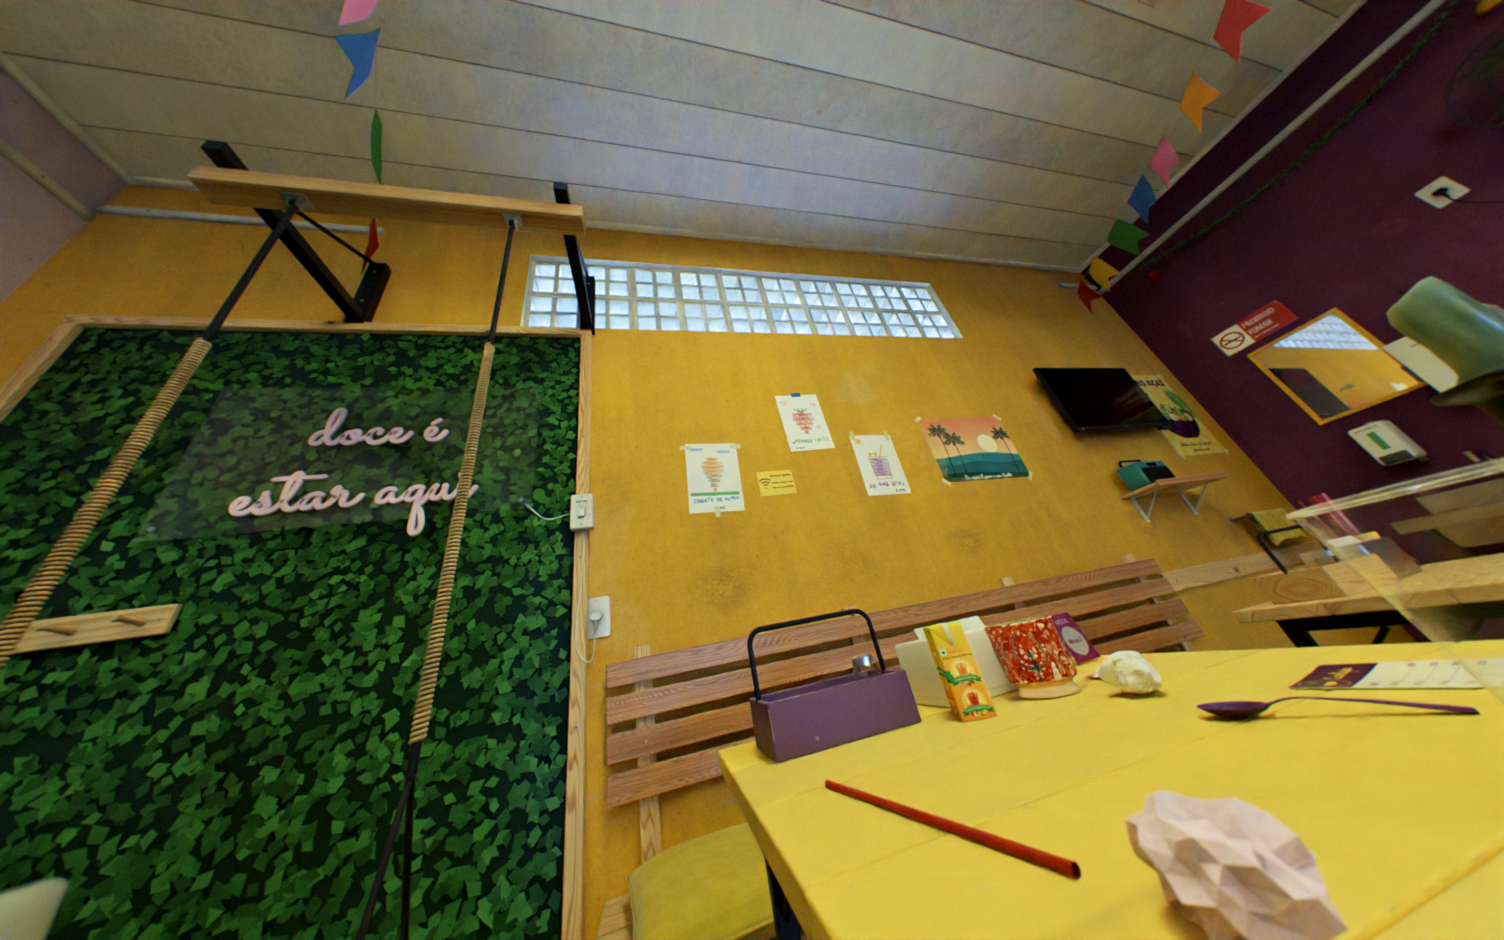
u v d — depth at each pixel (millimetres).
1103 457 2008
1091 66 1881
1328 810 181
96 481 1060
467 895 834
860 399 1856
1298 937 113
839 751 434
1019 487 1781
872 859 218
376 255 1689
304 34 1366
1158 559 1735
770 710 459
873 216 2358
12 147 1299
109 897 741
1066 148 2209
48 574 580
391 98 1543
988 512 1671
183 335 1322
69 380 1175
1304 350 2055
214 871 783
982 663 557
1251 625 1656
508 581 1144
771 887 458
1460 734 220
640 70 1603
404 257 1716
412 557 1124
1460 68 1635
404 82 1512
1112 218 2700
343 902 796
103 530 1017
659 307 1935
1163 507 1912
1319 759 224
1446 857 144
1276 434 2168
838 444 1689
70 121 1429
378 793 880
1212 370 2395
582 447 1394
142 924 734
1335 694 310
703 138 1851
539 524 1241
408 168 1746
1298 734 258
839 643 1270
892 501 1596
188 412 1195
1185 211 2469
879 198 2266
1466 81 1506
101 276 1382
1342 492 1973
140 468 1099
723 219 2207
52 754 815
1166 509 1909
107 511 1032
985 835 208
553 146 1772
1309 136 2006
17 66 1315
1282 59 2009
